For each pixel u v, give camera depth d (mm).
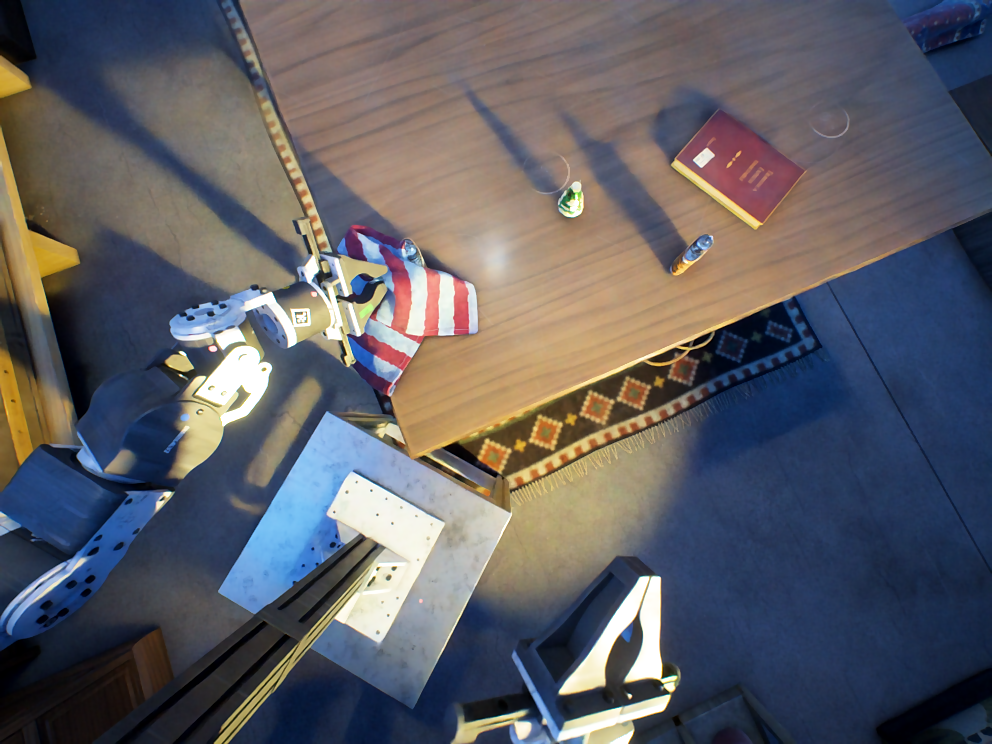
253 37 605
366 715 1141
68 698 928
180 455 314
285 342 386
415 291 486
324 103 589
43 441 1023
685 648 1177
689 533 1227
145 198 1375
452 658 1166
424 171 574
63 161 1393
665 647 1177
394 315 502
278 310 367
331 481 780
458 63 602
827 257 561
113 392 318
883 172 582
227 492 1230
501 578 1201
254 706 391
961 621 1197
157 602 1180
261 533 764
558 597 1194
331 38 606
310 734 1132
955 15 1395
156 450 300
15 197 1174
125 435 281
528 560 1209
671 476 1252
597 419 1272
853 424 1284
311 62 599
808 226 568
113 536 301
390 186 570
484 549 764
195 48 1468
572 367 533
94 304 1316
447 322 534
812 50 612
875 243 565
